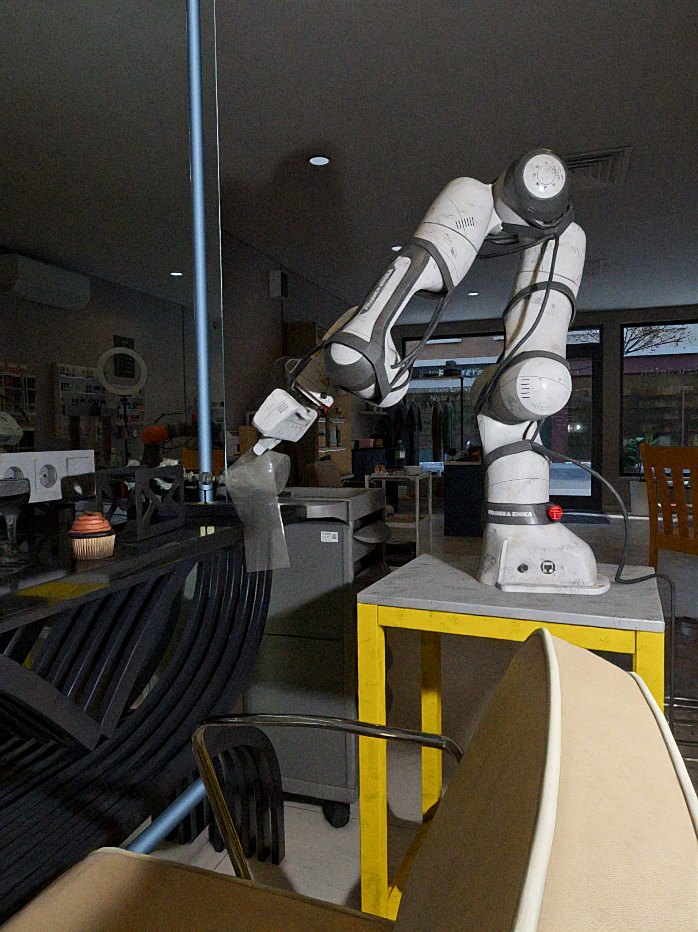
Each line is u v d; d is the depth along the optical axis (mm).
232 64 2630
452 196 1055
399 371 1056
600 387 8288
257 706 1765
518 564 1069
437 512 8480
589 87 2846
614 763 366
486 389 1087
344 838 1674
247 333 5109
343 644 1674
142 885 741
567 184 1015
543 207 1018
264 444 1142
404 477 4056
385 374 1007
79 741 898
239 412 4987
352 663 1667
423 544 6066
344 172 3732
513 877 266
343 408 6633
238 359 4969
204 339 1584
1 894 819
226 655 1385
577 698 438
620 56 2613
